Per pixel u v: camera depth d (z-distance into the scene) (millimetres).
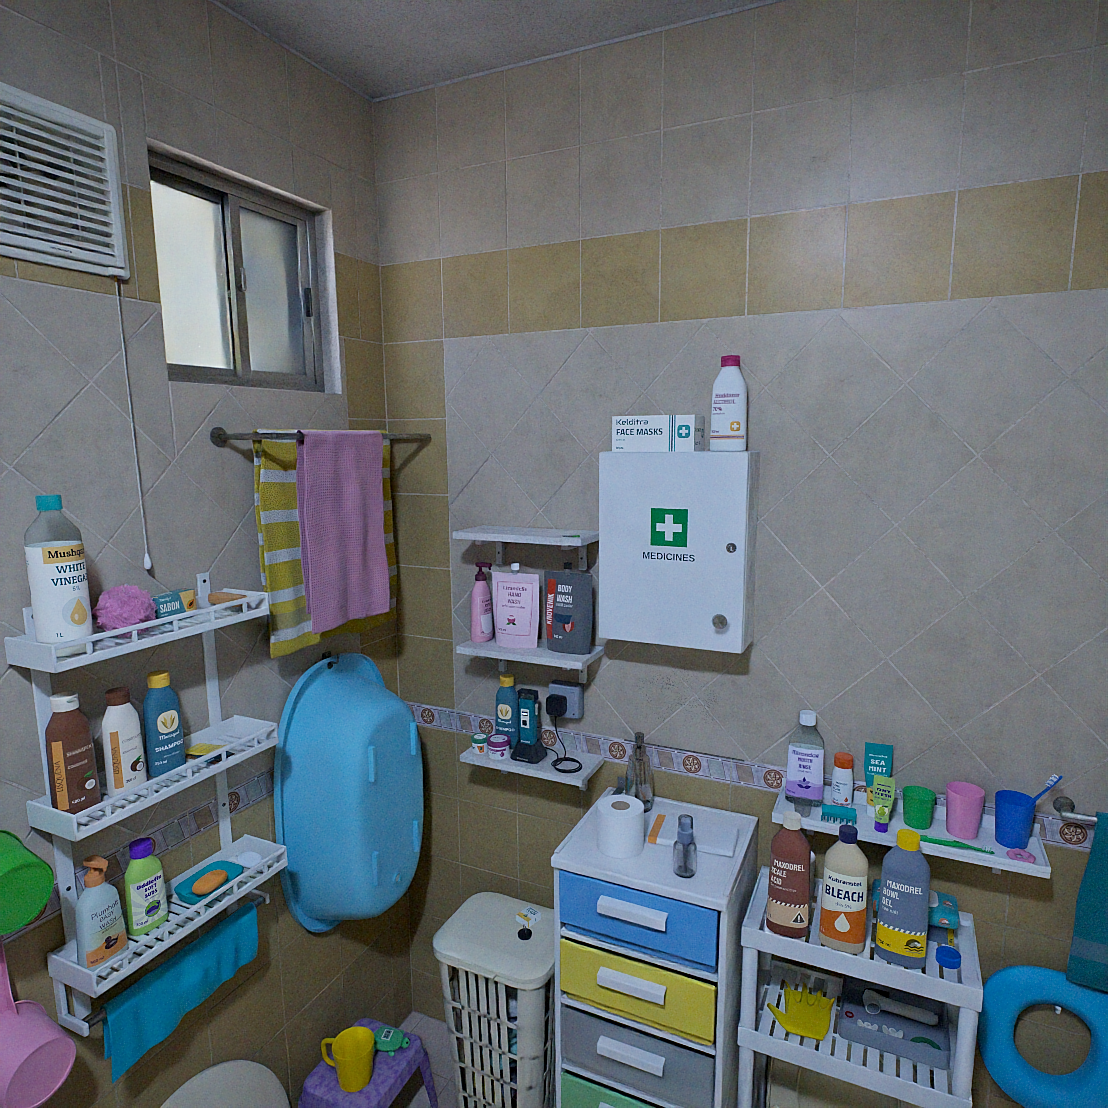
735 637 1610
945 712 1575
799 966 1801
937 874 1631
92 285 1312
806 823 1592
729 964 1536
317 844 1787
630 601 1702
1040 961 1569
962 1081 1421
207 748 1510
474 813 2155
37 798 1281
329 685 1867
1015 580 1483
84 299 1301
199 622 1444
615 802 1668
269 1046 1817
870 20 1444
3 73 1166
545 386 1856
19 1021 1222
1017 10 1345
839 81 1482
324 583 1655
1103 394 1377
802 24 1495
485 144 1826
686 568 1634
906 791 1608
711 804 1835
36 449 1245
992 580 1500
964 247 1435
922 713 1594
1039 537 1454
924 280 1471
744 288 1619
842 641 1643
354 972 2100
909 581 1566
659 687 1847
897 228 1478
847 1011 1653
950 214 1436
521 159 1792
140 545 1426
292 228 1808
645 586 1681
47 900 1191
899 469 1542
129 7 1342
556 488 1885
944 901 1566
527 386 1877
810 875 1652
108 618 1287
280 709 1782
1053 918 1546
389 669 2160
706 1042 1549
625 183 1694
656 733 1870
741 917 1639
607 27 1609
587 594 1805
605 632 1742
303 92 1727
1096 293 1358
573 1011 1768
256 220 1709
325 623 1661
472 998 1826
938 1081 1479
